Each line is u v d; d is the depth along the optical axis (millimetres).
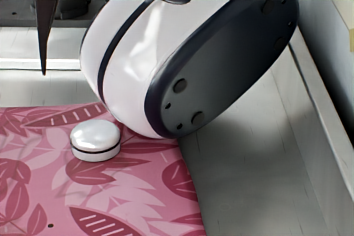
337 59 702
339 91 701
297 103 715
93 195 665
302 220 639
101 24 681
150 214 643
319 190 648
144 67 648
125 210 648
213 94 701
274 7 688
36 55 843
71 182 679
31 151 717
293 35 758
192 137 737
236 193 668
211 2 655
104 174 688
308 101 671
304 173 690
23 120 758
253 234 625
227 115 768
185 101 679
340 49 690
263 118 763
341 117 698
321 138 632
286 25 716
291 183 679
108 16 678
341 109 697
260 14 680
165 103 662
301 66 708
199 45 650
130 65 651
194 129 712
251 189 672
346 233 572
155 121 672
